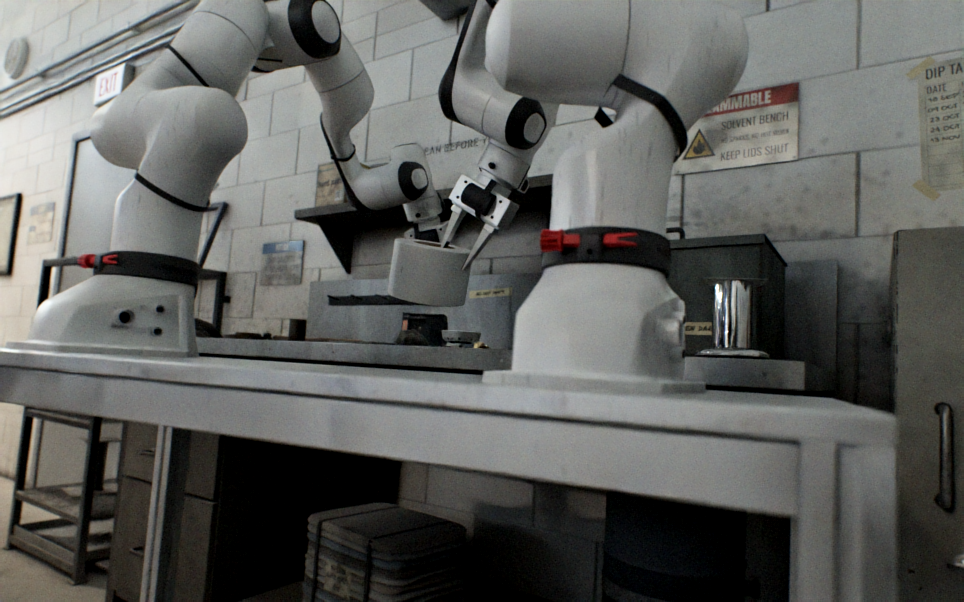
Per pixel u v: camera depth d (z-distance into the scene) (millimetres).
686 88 544
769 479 302
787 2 1524
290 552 1664
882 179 1372
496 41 559
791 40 1509
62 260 2480
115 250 820
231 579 1512
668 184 559
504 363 1041
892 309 993
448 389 385
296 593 1596
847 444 288
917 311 896
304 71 2555
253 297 2581
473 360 1077
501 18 551
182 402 494
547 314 461
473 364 1076
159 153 814
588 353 440
